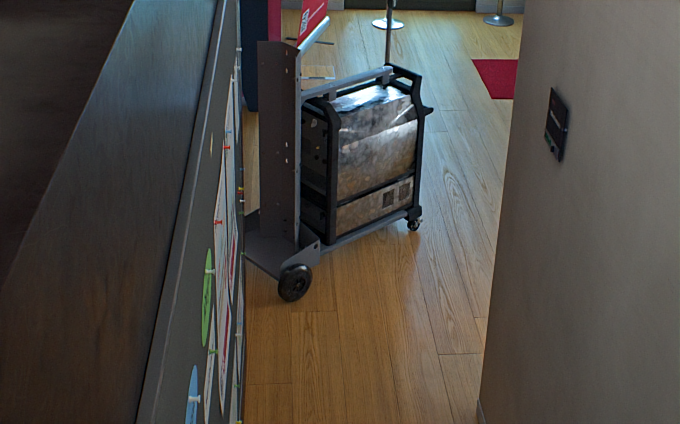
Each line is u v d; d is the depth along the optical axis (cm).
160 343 87.0
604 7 223.4
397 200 473.7
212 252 148.4
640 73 201.3
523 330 298.4
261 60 411.5
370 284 443.3
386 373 386.2
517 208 305.1
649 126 196.5
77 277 55.6
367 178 450.1
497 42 771.7
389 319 419.5
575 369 246.4
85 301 57.9
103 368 63.9
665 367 189.4
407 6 834.1
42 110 57.1
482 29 800.0
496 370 336.0
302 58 710.0
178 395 99.7
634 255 205.0
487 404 350.9
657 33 192.4
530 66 288.8
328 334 407.1
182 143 114.5
